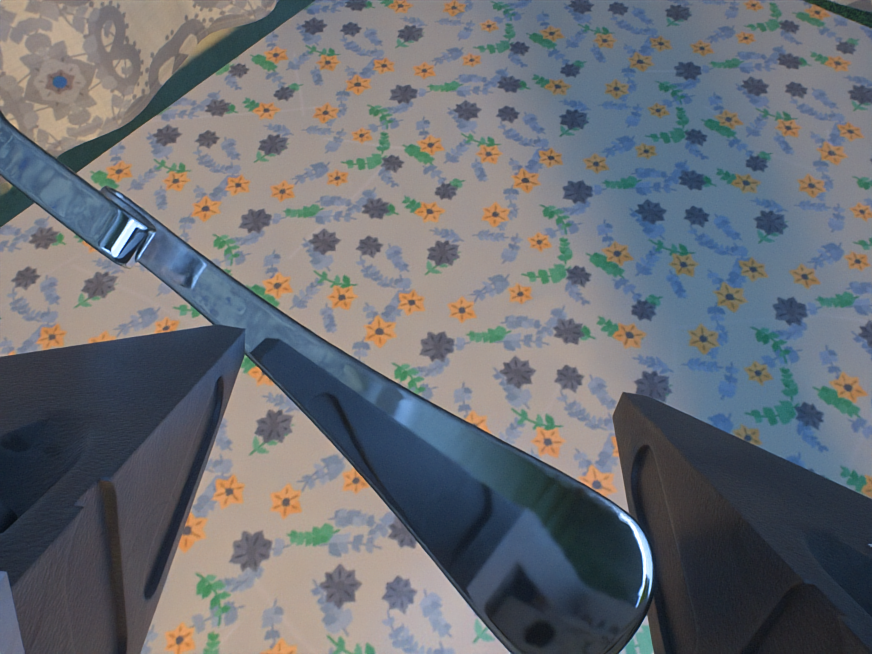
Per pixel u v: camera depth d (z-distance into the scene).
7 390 0.068
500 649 0.332
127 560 0.064
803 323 0.419
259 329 0.110
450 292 0.431
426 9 0.563
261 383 0.401
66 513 0.050
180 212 0.462
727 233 0.452
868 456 0.378
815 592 0.060
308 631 0.336
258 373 0.404
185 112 0.508
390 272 0.438
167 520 0.080
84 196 0.109
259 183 0.474
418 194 0.469
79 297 0.430
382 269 0.439
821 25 0.551
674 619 0.083
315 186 0.473
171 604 0.343
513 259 0.443
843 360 0.407
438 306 0.426
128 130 0.620
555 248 0.447
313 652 0.332
